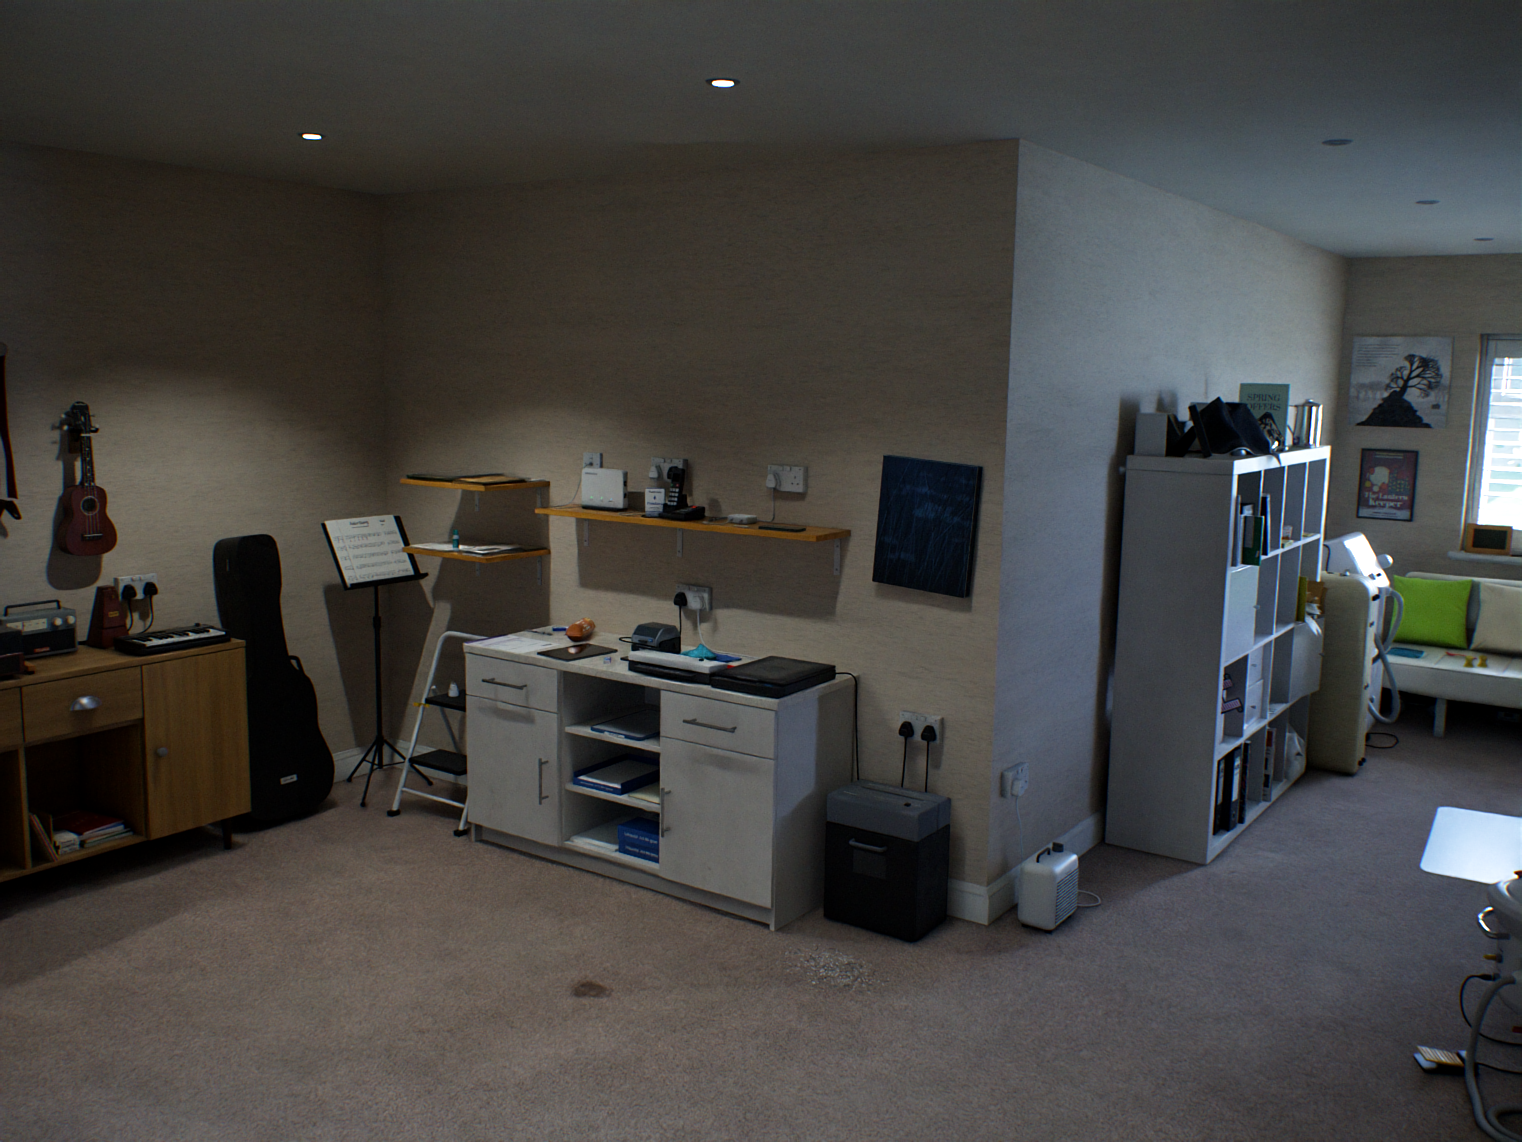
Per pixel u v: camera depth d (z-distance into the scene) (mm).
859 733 4634
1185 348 5550
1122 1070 3503
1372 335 7793
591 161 4683
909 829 4215
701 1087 3382
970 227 4197
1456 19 2653
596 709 4909
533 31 2880
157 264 4923
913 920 4239
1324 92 3346
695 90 3459
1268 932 4394
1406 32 2758
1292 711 6153
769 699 4225
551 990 3894
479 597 5629
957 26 2775
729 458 4819
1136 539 5004
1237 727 5252
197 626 4875
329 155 4655
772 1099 3333
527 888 4651
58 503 4711
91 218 4708
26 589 4649
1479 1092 3426
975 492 4247
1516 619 7027
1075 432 4665
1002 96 3465
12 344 4531
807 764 4402
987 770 4370
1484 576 7601
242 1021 3678
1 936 4189
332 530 5425
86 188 4684
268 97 3653
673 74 3276
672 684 4434
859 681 4611
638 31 2864
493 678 4907
